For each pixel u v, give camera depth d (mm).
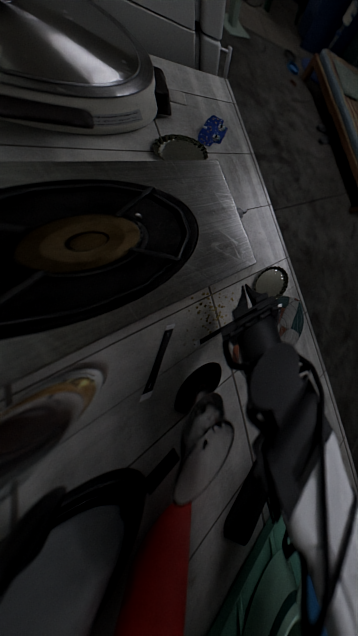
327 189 1833
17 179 277
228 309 443
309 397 258
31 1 282
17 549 210
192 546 344
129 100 345
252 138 1419
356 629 183
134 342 344
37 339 254
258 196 574
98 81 308
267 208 583
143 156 422
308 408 249
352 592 189
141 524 318
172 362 366
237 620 359
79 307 274
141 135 431
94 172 318
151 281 312
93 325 278
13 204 268
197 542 347
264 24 1906
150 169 362
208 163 433
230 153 554
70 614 230
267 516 408
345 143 1813
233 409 406
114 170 332
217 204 420
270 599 357
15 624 220
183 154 472
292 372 223
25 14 274
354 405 1370
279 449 221
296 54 2136
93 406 309
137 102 360
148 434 334
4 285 251
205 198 408
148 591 268
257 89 1594
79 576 243
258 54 1724
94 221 283
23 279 258
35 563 247
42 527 226
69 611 230
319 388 261
